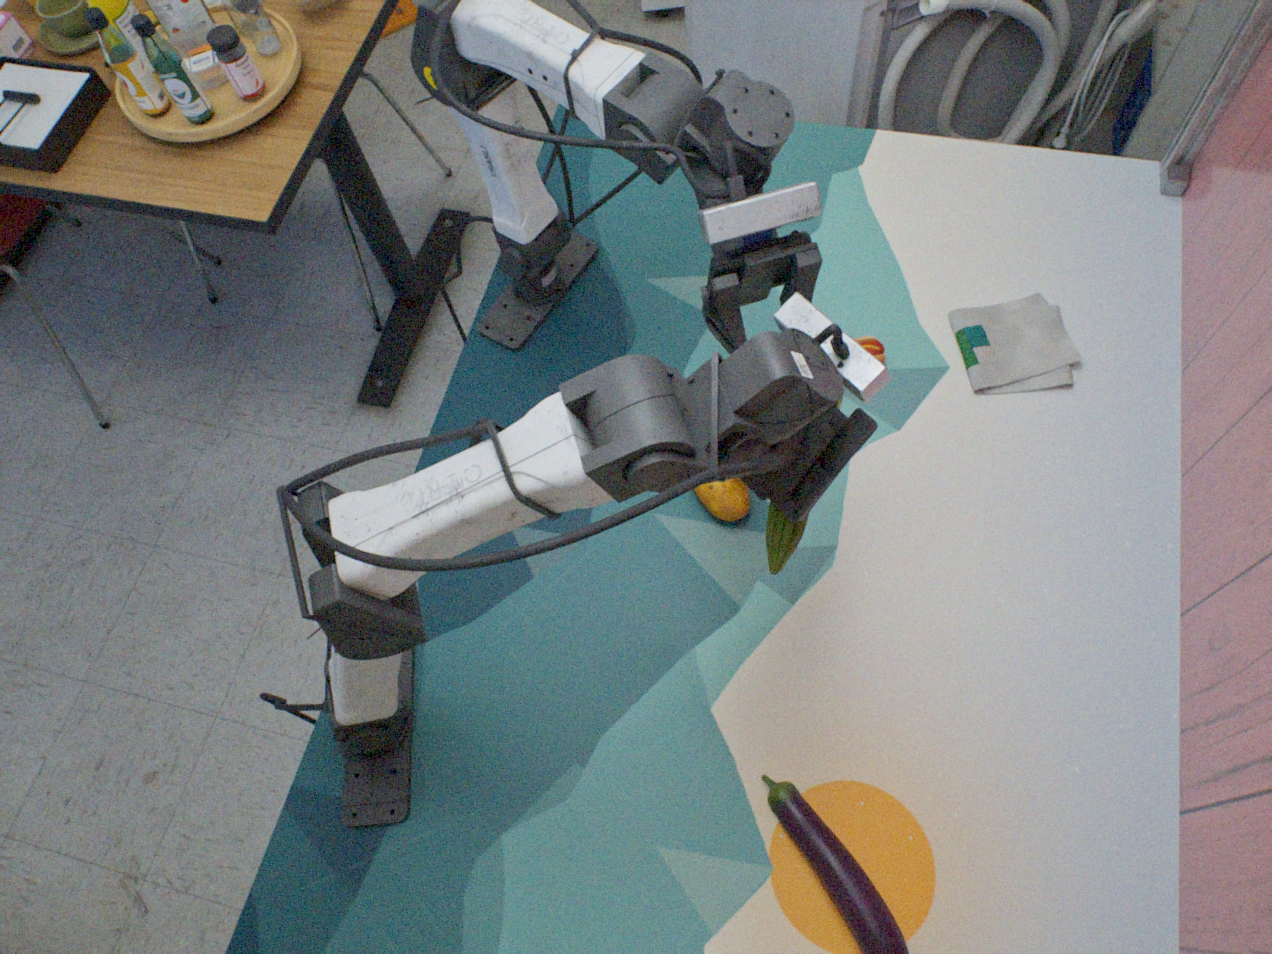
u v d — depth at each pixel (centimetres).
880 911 84.4
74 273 236.7
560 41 79.5
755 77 176.2
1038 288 117.9
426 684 102.0
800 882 90.0
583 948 89.1
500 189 104.0
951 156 128.9
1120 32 156.8
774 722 96.9
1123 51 168.8
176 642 189.3
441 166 235.1
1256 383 90.7
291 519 199.6
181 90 138.2
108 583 196.6
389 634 65.4
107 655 189.4
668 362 117.9
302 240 234.9
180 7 146.2
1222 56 108.8
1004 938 86.4
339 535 60.4
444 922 91.2
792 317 65.9
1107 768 92.1
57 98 148.8
